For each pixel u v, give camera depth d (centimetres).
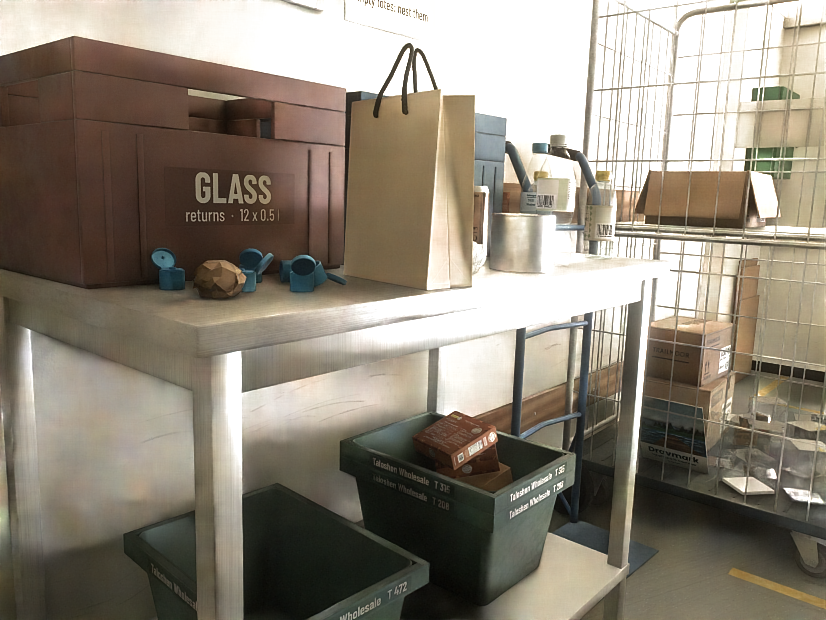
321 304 71.3
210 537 65.6
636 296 135.5
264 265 77.9
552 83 211.2
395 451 157.2
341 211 104.3
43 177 79.9
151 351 71.0
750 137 243.1
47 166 78.9
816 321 396.2
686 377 230.5
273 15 132.0
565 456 141.2
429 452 145.0
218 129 119.3
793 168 396.1
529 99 202.7
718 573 187.3
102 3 107.9
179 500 130.0
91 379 114.2
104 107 75.1
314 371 73.2
